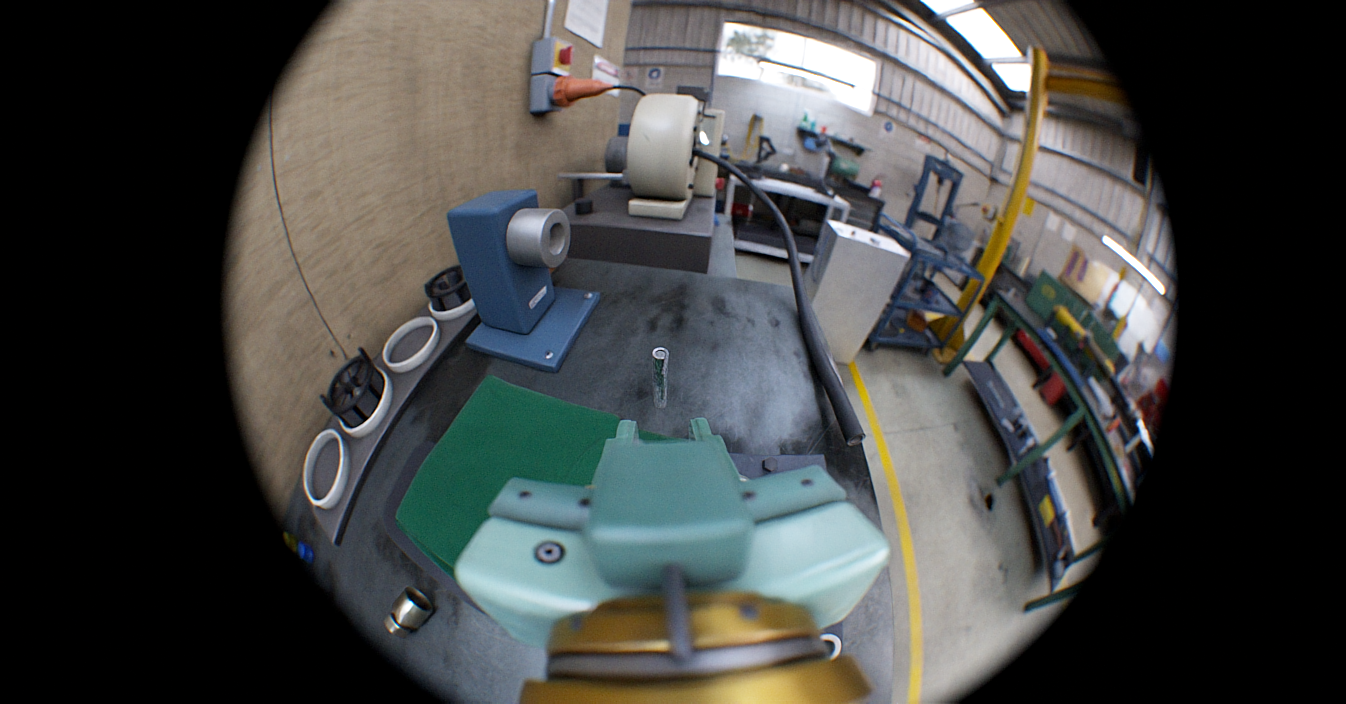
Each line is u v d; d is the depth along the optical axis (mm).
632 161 544
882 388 1432
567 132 736
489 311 285
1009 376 1511
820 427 266
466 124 333
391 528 69
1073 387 383
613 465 54
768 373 330
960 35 1171
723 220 1299
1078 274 985
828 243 1284
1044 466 503
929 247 1367
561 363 296
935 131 2406
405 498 97
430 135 257
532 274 301
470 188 412
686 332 377
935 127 2377
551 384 273
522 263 262
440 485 128
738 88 2622
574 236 610
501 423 210
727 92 2667
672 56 2405
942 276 3487
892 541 658
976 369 1331
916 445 1069
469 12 167
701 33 2178
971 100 1883
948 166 2161
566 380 282
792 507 60
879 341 1593
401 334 249
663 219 646
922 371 1572
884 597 98
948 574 408
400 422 165
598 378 293
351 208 144
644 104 502
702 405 282
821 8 1746
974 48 1179
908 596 403
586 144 895
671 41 2259
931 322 1943
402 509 87
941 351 1728
